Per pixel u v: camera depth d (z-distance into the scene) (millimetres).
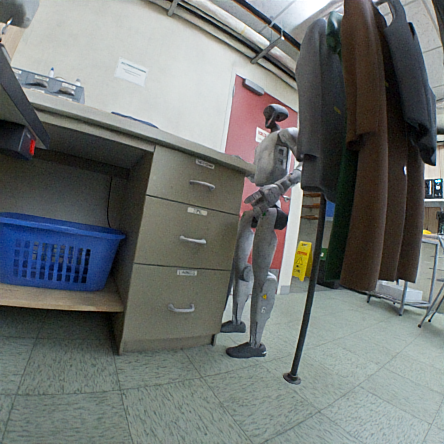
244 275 1129
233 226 965
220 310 939
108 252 881
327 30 586
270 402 613
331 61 667
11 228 702
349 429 485
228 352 887
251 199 807
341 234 557
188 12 1516
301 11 1425
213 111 1714
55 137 903
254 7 1432
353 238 459
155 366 736
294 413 565
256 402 610
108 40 1324
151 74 1473
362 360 902
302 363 868
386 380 724
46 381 536
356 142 523
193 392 630
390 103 542
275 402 614
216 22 1558
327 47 606
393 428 459
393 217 539
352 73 506
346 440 445
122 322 776
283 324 1319
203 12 1485
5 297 620
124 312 770
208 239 906
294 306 1742
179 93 1575
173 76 1551
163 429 469
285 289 2125
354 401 611
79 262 1280
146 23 1442
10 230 701
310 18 1463
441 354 907
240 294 1133
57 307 681
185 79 1597
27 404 436
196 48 1639
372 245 422
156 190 803
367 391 662
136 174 1071
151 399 570
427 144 509
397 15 464
